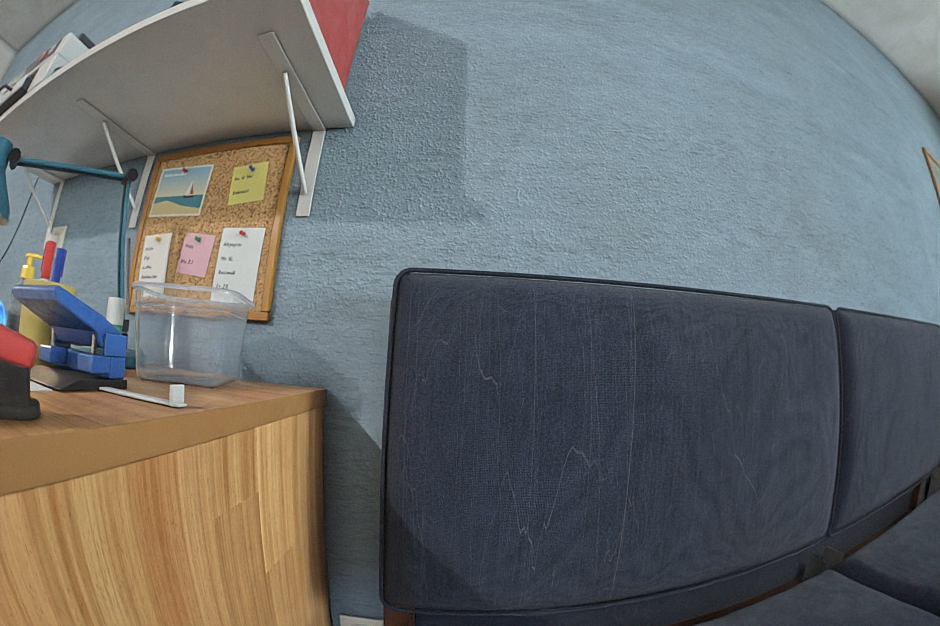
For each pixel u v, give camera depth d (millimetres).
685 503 403
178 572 179
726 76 635
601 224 583
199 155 582
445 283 462
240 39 350
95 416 150
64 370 223
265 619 286
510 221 581
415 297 454
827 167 620
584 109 608
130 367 422
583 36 631
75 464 112
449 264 572
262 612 284
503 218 581
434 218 579
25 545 64
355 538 524
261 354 553
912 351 447
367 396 549
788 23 691
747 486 401
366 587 514
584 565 390
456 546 391
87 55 266
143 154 580
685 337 444
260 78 437
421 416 422
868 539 469
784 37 676
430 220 579
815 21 715
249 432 312
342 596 510
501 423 419
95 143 486
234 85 441
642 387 430
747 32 664
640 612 473
